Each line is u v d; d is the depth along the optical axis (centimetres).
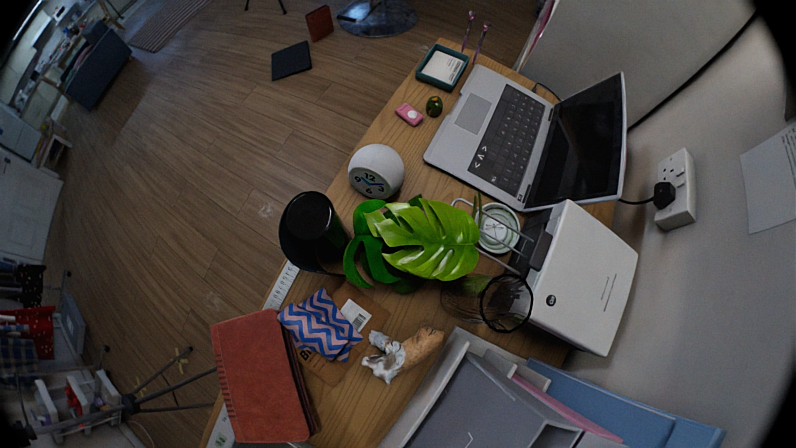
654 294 30.3
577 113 44.3
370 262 41.1
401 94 55.6
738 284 12.3
